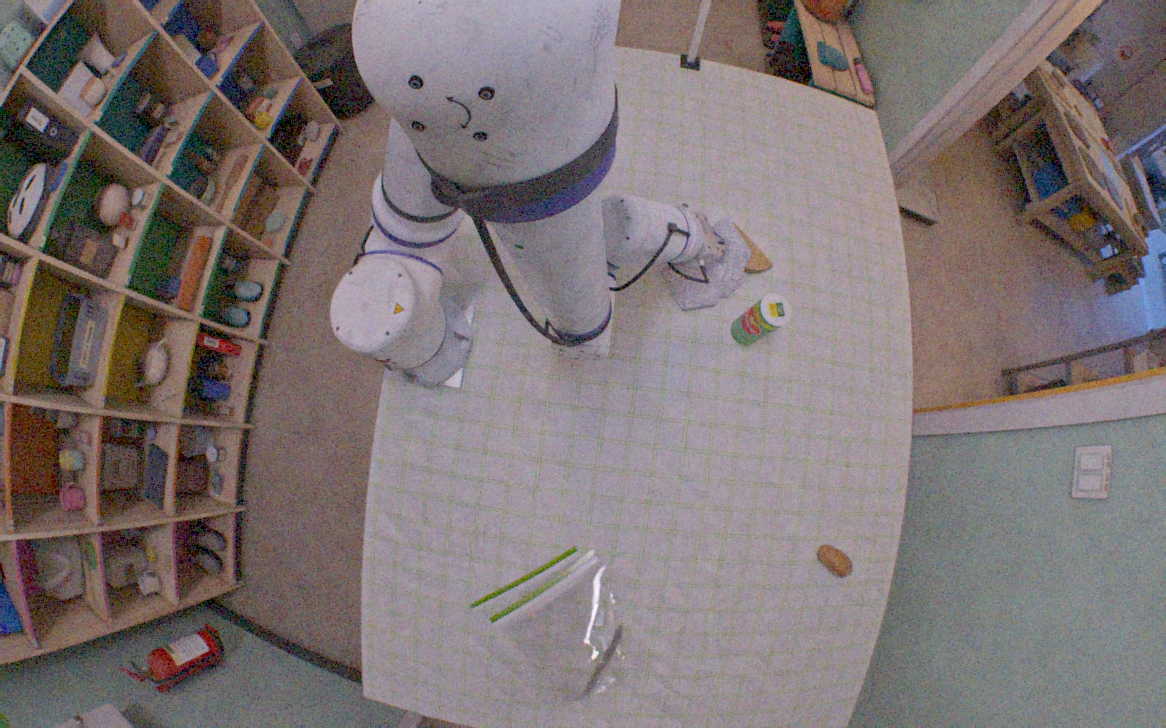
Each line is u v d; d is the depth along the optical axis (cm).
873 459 87.3
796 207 96.3
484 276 92.5
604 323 63.3
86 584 64.7
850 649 80.2
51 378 65.7
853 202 97.2
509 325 90.9
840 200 97.1
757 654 80.6
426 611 81.6
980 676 58.8
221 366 149.2
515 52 13.2
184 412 131.6
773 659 80.4
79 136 46.4
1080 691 26.0
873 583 82.8
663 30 198.9
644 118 99.5
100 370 76.4
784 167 98.1
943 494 98.3
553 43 13.6
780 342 91.1
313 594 153.0
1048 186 156.8
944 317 175.2
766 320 73.4
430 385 86.6
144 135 85.2
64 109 33.2
